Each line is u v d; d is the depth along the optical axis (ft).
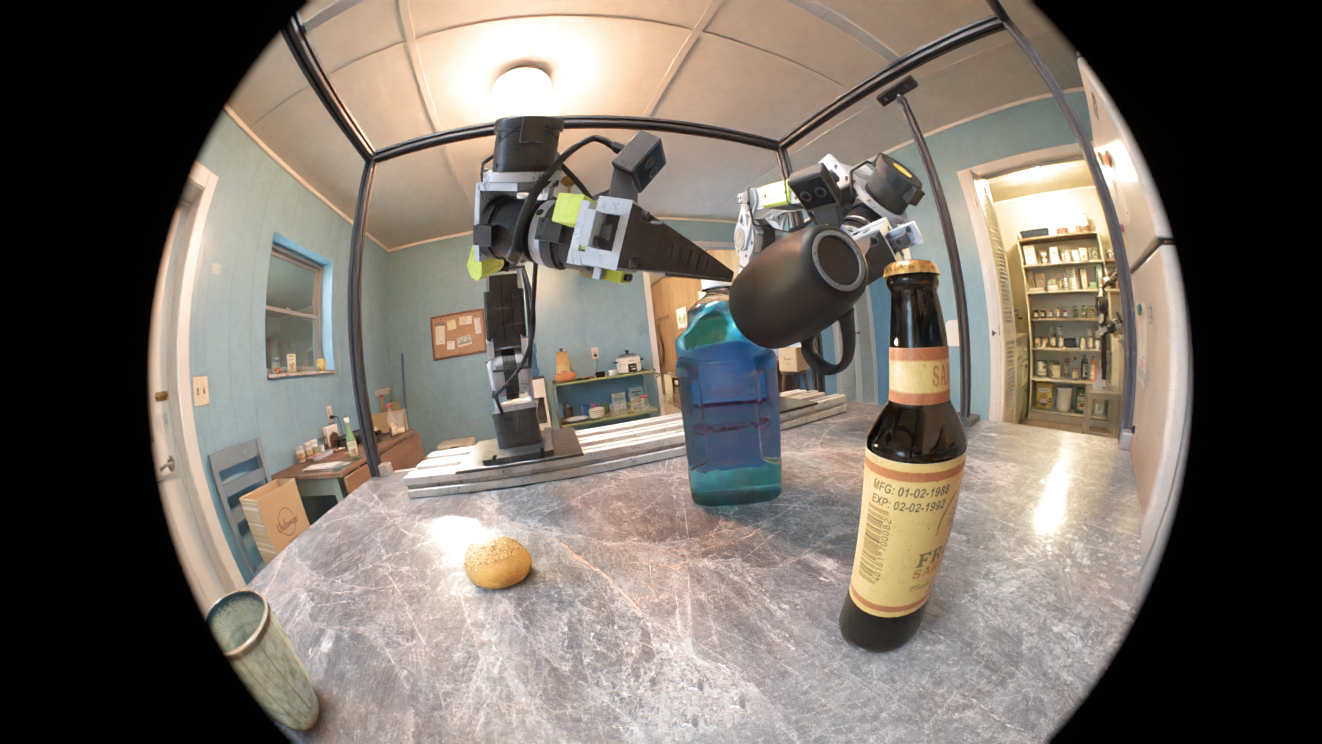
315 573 0.618
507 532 1.222
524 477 1.768
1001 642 0.284
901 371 0.458
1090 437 0.731
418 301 8.681
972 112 3.307
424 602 0.700
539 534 1.213
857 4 1.870
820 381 3.160
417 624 0.593
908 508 0.421
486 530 1.229
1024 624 0.277
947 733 0.167
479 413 9.638
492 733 0.318
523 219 0.771
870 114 4.727
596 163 6.945
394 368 8.494
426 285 8.741
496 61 2.876
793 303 0.705
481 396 9.642
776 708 0.398
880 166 0.906
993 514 0.728
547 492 1.657
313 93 1.234
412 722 0.260
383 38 1.302
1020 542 0.530
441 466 1.804
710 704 0.439
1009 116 2.531
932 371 0.418
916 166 5.512
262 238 2.045
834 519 1.071
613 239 0.580
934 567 0.416
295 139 1.730
